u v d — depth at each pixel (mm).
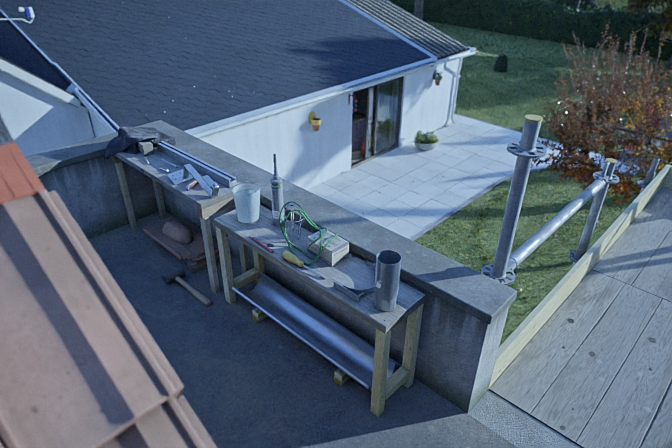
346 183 12211
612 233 2743
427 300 1806
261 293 2414
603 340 2224
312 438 1791
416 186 12124
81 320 695
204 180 2192
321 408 1900
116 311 719
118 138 2654
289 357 2115
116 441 675
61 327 691
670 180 3459
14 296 695
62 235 753
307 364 2084
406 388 1985
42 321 690
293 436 1797
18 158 780
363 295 1755
